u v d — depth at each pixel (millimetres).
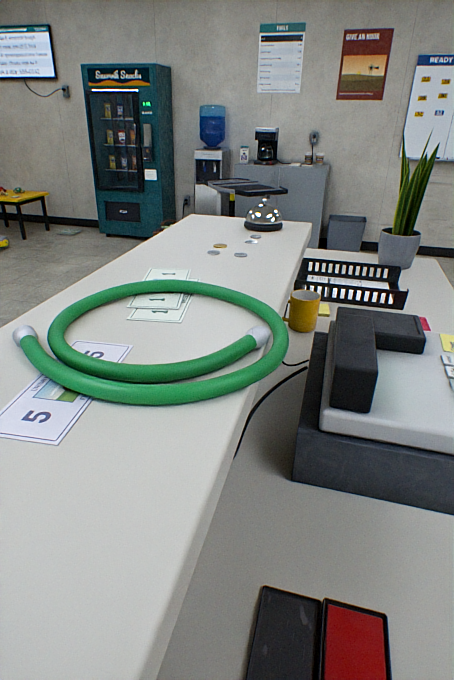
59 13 4427
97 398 367
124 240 4876
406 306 1338
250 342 428
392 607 513
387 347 786
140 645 197
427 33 3719
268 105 4289
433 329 1194
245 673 450
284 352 424
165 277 634
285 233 899
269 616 498
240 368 414
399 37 3782
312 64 4040
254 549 579
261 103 4298
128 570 229
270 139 4084
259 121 4375
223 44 4161
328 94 4112
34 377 395
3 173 5415
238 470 707
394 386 686
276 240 846
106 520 257
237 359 420
